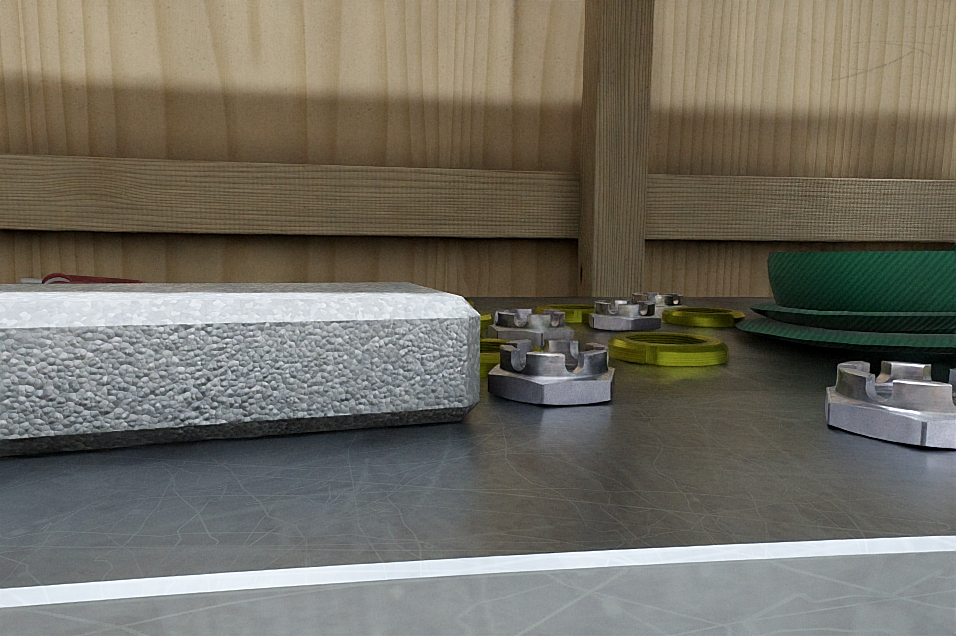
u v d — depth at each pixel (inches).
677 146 38.08
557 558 4.75
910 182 38.32
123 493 5.87
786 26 38.26
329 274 36.06
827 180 37.61
